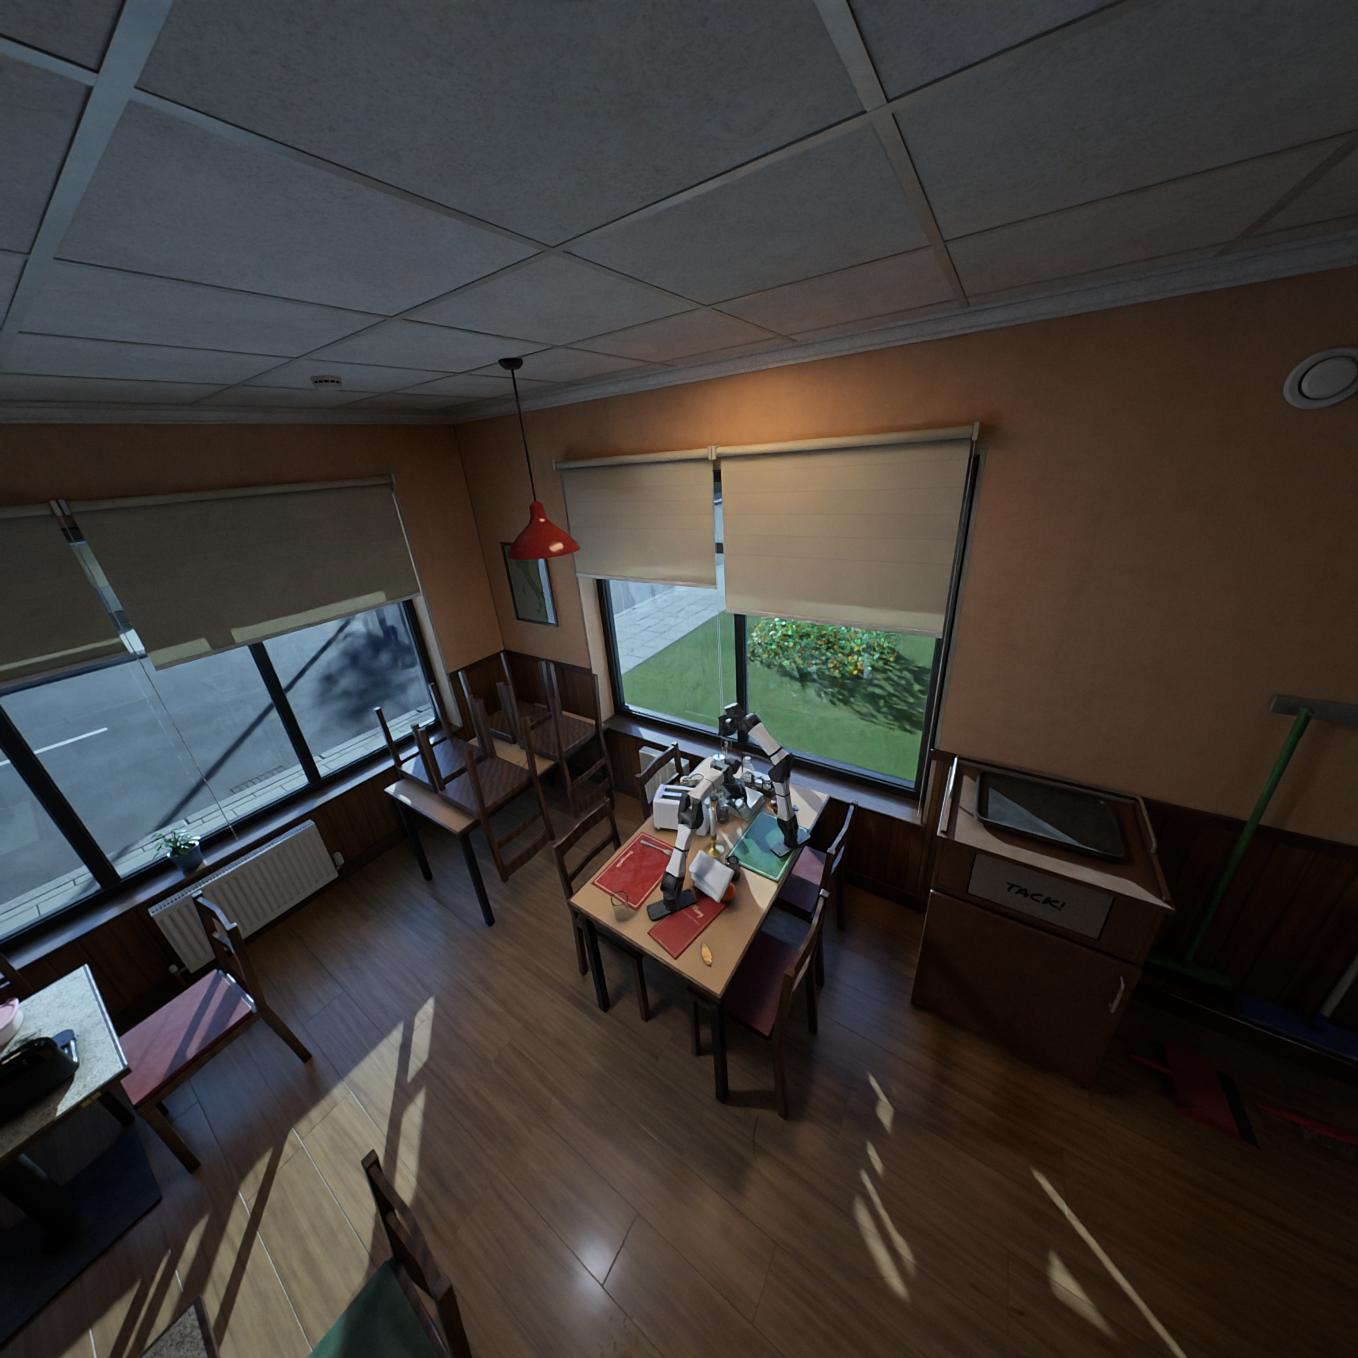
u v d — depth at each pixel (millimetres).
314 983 2543
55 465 1980
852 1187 1697
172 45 441
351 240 826
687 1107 1940
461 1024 2298
